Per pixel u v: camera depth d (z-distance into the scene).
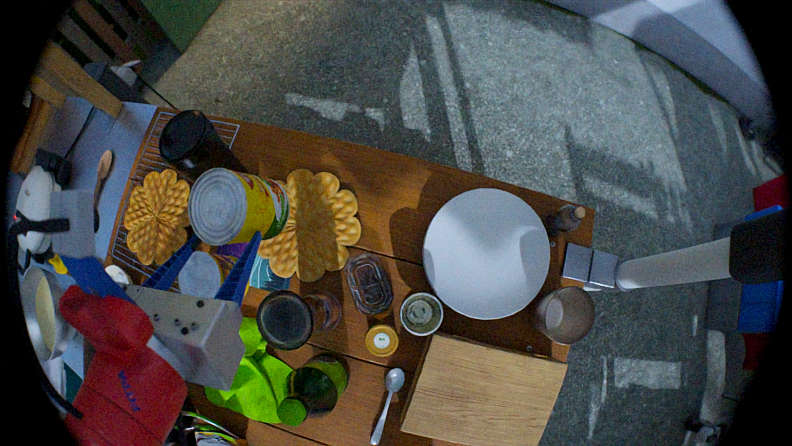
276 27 1.667
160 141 0.362
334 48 1.625
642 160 1.505
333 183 0.551
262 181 0.371
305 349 0.512
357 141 1.519
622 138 1.528
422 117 1.540
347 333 0.518
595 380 1.296
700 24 1.227
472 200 0.522
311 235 0.534
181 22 1.500
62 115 0.618
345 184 0.564
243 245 0.542
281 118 1.547
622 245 1.419
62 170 0.539
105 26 1.136
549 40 1.645
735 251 0.240
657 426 1.216
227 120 0.591
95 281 0.142
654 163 1.503
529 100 1.562
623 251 1.413
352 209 0.546
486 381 0.443
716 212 1.447
